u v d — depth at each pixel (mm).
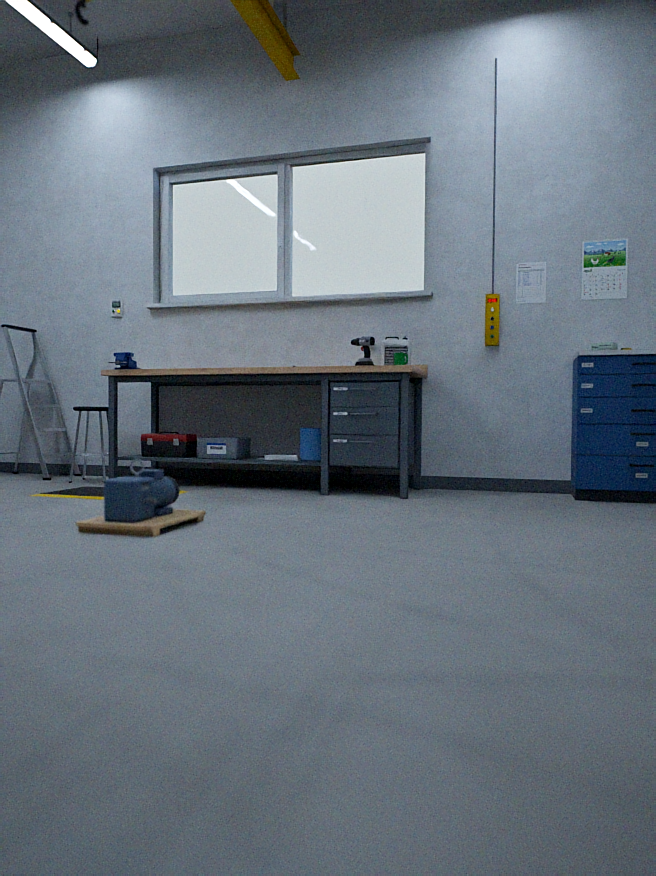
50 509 3828
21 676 1385
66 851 831
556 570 2387
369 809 925
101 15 5346
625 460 4289
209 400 5612
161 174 5804
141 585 2133
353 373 4527
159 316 5728
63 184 5972
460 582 2203
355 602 1956
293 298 5294
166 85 5651
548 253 4805
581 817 910
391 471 5179
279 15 4937
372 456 4506
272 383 5349
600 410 4325
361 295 5134
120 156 5797
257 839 857
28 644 1578
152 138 5702
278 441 5443
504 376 4916
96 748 1088
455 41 4954
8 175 6140
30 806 926
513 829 882
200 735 1135
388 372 4459
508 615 1838
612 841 859
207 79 5541
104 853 828
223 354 5564
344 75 5204
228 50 5480
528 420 4875
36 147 6044
